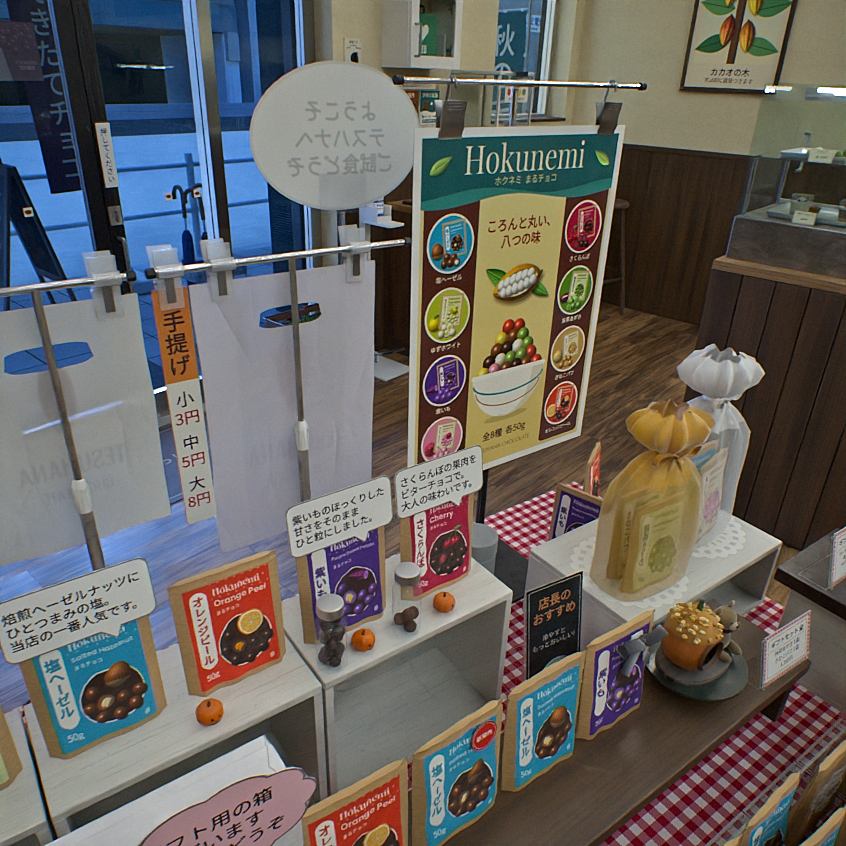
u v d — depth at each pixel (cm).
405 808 56.3
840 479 215.4
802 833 69.9
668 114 416.8
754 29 371.5
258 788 40.0
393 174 80.2
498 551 113.0
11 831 51.0
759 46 372.6
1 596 202.2
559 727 65.9
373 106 75.4
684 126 413.0
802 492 224.6
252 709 61.6
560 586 82.2
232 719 60.5
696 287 438.7
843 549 82.6
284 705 62.3
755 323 217.2
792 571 86.2
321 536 64.7
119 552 222.2
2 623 50.2
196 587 58.7
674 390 351.8
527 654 82.6
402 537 71.6
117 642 56.0
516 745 62.6
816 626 86.3
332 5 295.1
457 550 76.6
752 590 104.5
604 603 86.5
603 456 288.2
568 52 435.0
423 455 87.4
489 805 63.0
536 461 282.8
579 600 84.6
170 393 65.9
